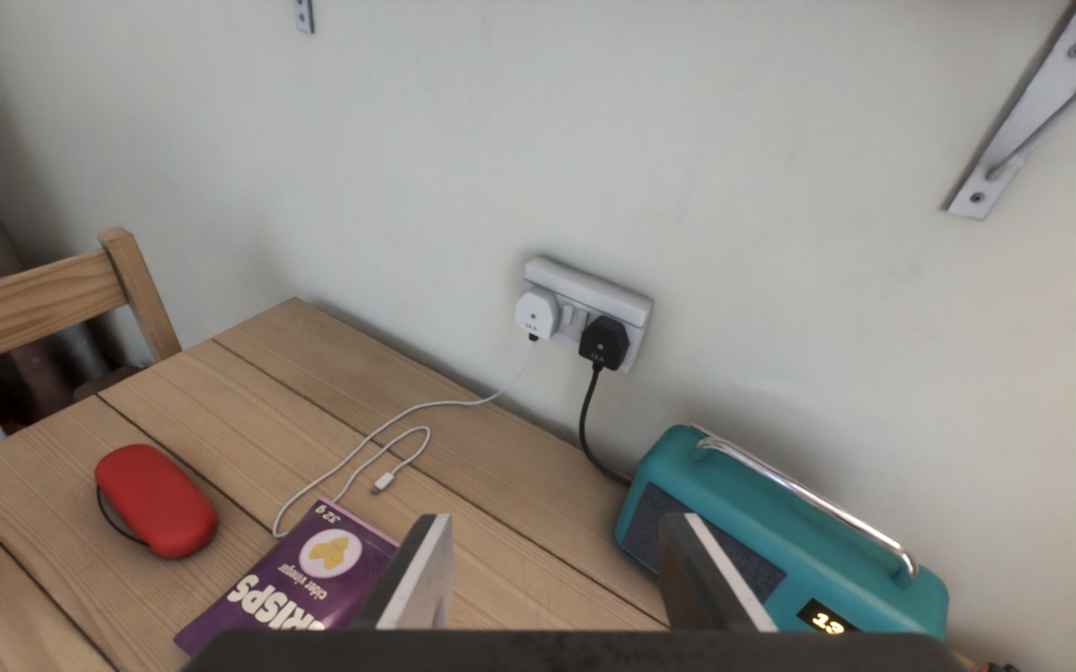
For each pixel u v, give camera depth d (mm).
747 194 457
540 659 61
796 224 448
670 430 518
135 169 1016
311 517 519
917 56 359
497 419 703
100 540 508
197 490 529
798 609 430
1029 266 381
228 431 630
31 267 1692
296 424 652
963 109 359
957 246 397
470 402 708
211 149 849
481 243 643
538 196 569
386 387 724
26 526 509
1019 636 520
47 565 483
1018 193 365
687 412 602
